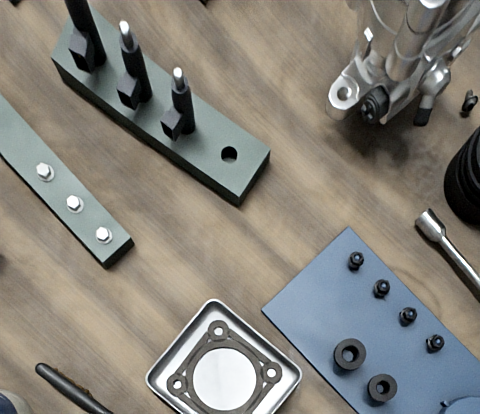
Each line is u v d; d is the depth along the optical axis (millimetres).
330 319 378
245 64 390
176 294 382
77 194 370
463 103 382
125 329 381
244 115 388
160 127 371
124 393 379
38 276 382
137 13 390
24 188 385
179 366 374
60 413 378
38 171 365
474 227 385
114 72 372
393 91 330
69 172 371
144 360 380
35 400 378
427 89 328
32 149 371
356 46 350
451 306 383
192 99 372
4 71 388
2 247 383
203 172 370
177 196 385
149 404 379
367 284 379
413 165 387
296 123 388
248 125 388
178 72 322
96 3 390
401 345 377
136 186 386
